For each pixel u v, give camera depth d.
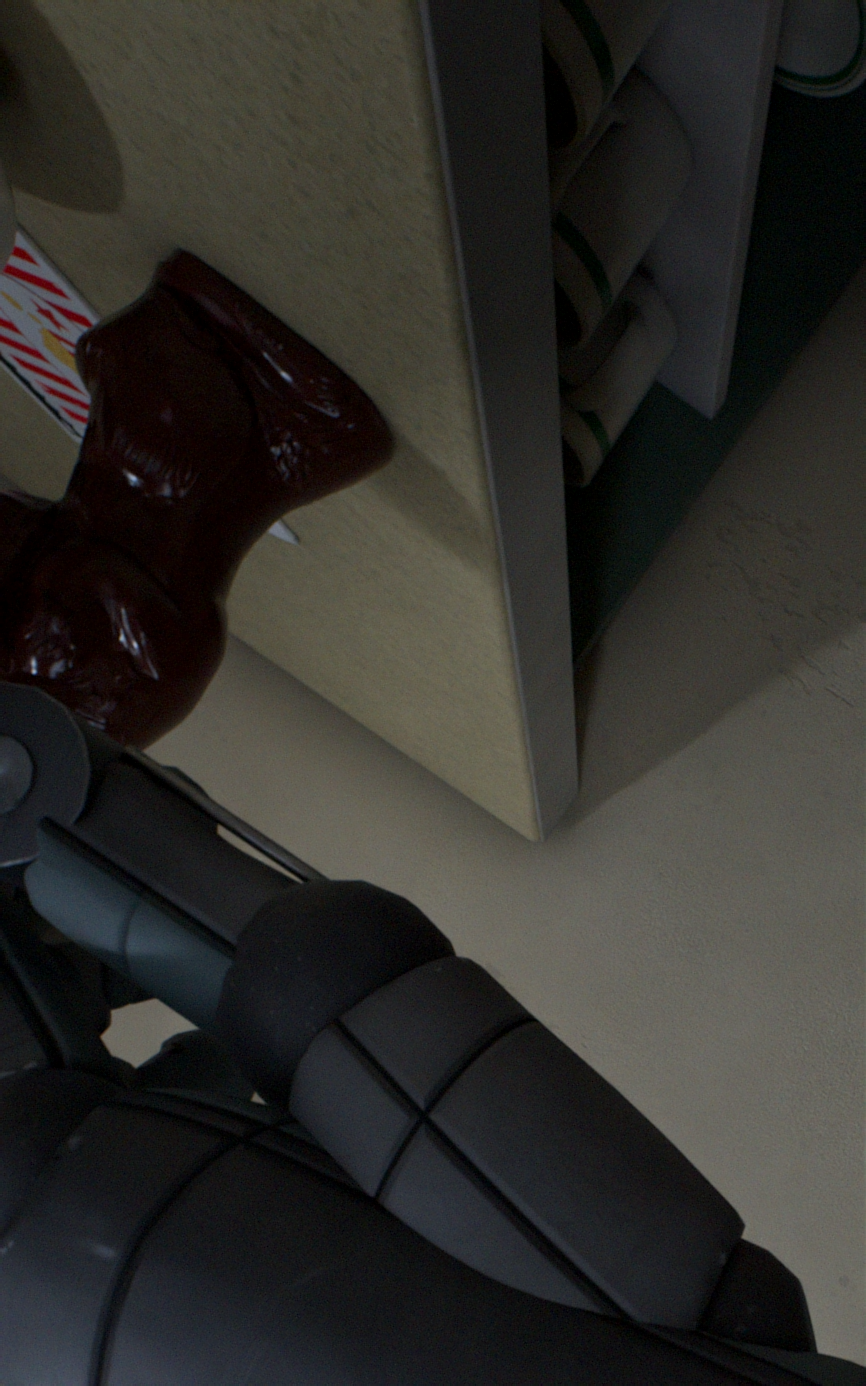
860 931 1.069
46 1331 0.168
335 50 0.367
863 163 1.034
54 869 0.179
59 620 0.518
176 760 1.024
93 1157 0.166
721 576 1.057
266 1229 0.162
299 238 0.463
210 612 0.542
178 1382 0.163
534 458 0.573
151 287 0.528
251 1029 0.175
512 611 0.664
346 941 0.174
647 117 0.772
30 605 0.521
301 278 0.486
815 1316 1.070
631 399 0.944
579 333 0.808
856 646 1.066
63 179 0.527
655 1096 1.057
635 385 0.940
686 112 0.776
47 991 0.187
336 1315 0.159
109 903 0.179
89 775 0.179
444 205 0.406
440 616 0.712
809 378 1.061
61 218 0.559
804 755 1.064
